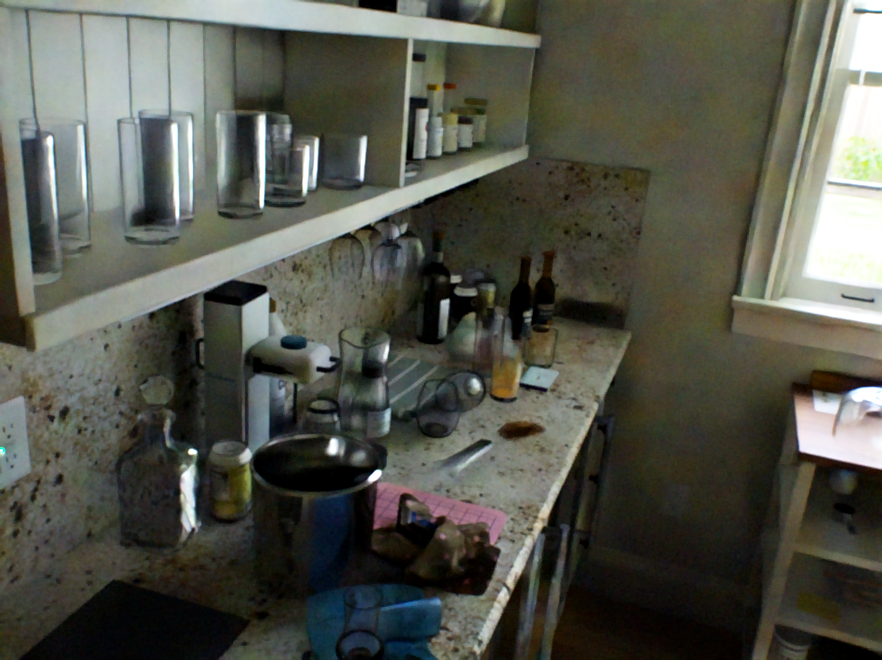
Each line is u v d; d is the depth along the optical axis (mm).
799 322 2286
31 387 1109
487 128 2401
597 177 2355
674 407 2495
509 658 1829
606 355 2232
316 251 1813
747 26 2135
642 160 2319
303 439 1274
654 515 2619
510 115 2368
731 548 2564
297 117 1596
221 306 1352
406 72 1498
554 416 1836
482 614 1181
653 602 2690
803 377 2342
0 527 1103
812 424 2059
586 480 2429
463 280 2477
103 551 1248
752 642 2387
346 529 1150
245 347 1374
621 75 2273
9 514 1114
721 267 2331
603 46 2267
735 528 2541
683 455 2529
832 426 2058
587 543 2555
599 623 2614
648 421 2536
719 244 2315
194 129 1354
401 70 1500
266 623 1127
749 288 2309
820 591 2170
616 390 2542
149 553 1252
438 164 1906
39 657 1029
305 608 1163
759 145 2207
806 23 2078
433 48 2270
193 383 1464
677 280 2383
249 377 1406
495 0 2128
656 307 2426
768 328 2319
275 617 1140
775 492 2410
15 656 1033
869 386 2253
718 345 2397
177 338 1395
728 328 2373
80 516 1249
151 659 1041
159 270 926
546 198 2422
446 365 2070
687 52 2201
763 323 2320
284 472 1273
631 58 2252
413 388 1904
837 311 2260
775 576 2032
